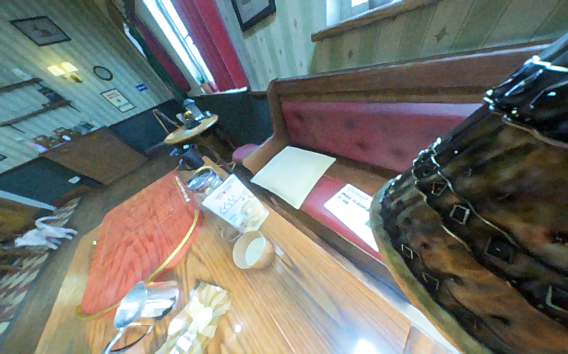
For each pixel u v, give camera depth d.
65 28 2.139
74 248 1.692
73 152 2.433
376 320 0.207
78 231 1.935
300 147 1.039
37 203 2.571
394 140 0.516
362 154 0.661
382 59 0.457
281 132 0.945
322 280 0.258
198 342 0.228
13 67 1.984
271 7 0.552
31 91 2.141
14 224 2.249
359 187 0.736
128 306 0.262
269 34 0.655
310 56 0.601
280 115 0.877
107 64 2.531
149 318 0.247
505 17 0.287
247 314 0.253
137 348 0.262
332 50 0.532
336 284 0.249
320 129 0.732
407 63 0.376
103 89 2.605
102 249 0.453
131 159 3.002
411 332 0.191
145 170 2.851
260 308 0.254
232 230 0.390
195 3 0.598
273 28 0.623
